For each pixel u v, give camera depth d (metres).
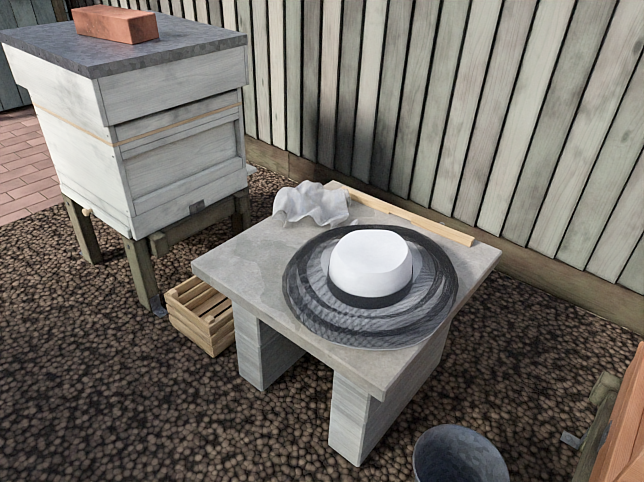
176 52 1.218
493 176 1.652
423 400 1.320
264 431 1.226
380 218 1.281
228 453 1.173
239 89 1.465
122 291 1.645
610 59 1.275
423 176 1.836
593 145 1.392
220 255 1.123
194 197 1.499
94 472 1.123
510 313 1.620
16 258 1.774
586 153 1.416
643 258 1.449
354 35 1.751
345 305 0.961
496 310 1.629
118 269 1.742
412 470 1.154
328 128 2.043
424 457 1.055
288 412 1.274
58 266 1.744
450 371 1.406
